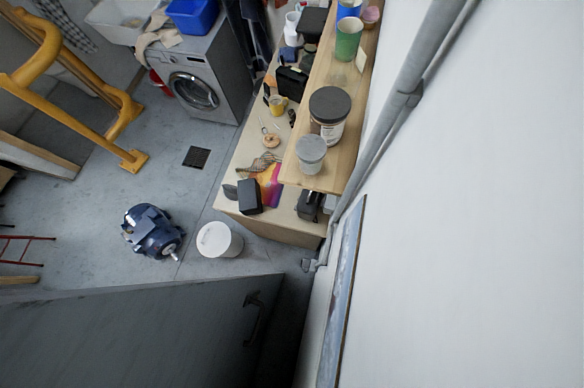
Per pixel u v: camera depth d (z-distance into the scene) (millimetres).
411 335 122
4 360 144
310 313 1143
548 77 73
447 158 126
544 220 64
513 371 63
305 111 660
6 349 144
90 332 201
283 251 1848
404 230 164
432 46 152
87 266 1911
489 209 86
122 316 233
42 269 1927
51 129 2514
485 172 93
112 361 236
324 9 1101
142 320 265
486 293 79
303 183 575
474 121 108
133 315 248
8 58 2352
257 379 1541
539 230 65
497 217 81
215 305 487
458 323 89
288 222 1025
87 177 2245
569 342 52
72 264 1926
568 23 70
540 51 79
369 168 369
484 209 89
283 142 1188
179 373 403
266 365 1567
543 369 56
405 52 294
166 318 314
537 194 68
